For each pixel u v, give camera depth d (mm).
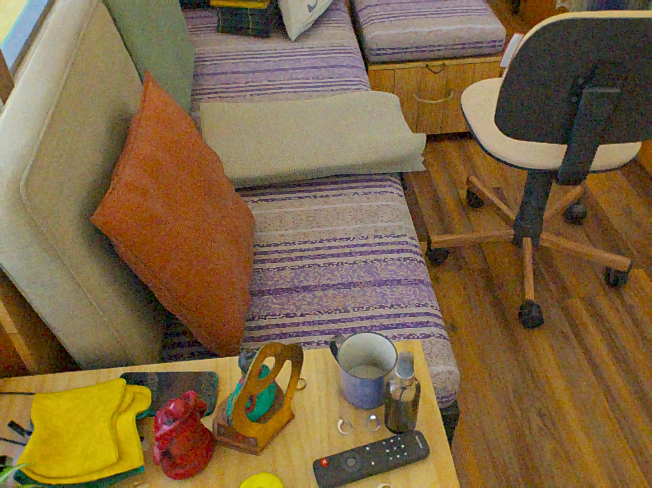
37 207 833
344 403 943
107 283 971
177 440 814
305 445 895
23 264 871
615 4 2672
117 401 917
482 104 1728
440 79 2284
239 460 881
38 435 852
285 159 1522
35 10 1493
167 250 995
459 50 2209
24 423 934
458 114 2389
